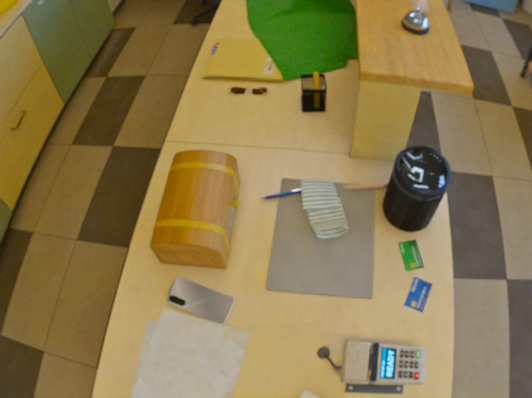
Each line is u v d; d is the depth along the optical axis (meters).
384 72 0.968
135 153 2.298
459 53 1.009
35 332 1.741
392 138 1.155
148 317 1.023
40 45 2.063
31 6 1.880
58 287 1.872
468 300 1.712
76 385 1.600
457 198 2.009
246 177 1.241
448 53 1.009
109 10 2.787
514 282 1.728
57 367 1.646
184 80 2.606
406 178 0.979
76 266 1.932
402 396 0.871
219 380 0.927
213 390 0.914
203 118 1.383
